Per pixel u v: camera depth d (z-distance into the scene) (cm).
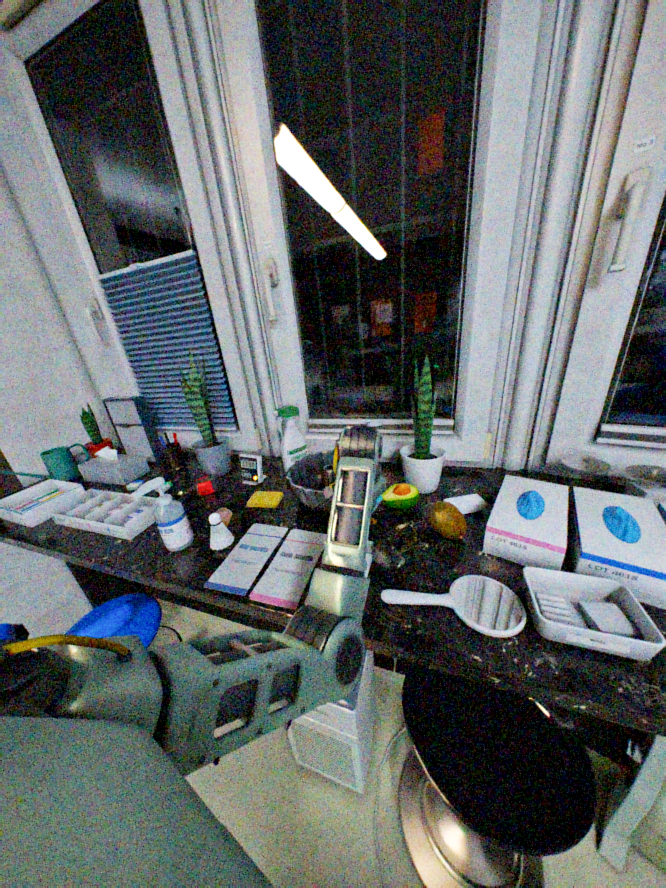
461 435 88.9
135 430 123.6
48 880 7.1
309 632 36.2
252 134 75.7
